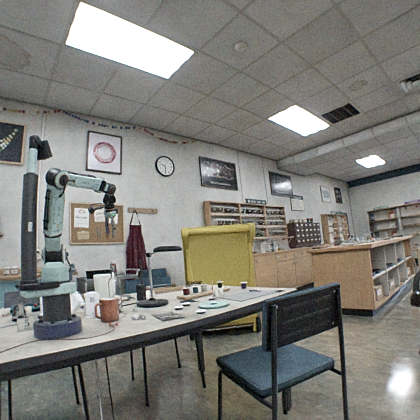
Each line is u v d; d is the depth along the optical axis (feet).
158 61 8.636
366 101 11.992
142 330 2.895
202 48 8.169
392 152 20.016
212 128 14.354
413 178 24.247
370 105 12.389
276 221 18.504
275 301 2.901
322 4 6.537
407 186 24.691
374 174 27.206
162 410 4.792
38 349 2.243
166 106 11.650
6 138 9.077
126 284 6.674
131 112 11.815
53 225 2.777
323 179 25.866
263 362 3.636
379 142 15.836
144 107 11.531
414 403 3.974
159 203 13.247
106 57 8.061
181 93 10.733
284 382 2.998
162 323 3.184
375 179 27.326
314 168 21.131
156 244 12.721
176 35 7.499
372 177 27.594
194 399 5.169
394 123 13.919
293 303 3.017
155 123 13.162
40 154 2.946
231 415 4.487
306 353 3.751
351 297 9.964
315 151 18.068
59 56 7.642
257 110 12.688
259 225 17.281
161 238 12.961
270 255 15.601
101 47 7.607
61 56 7.669
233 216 16.371
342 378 3.195
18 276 7.294
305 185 23.098
